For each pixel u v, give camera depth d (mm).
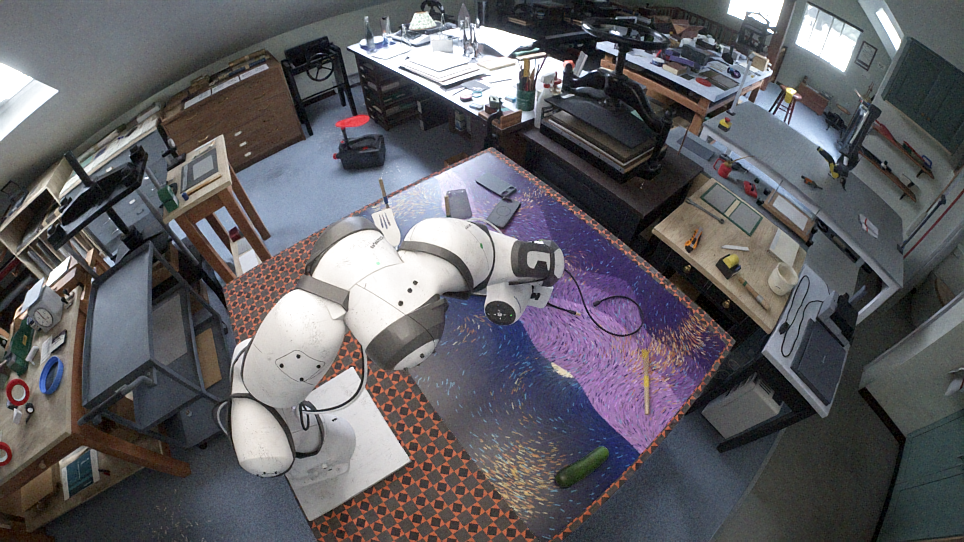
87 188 1118
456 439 799
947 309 777
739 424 1265
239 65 2772
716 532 1112
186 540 1117
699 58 2492
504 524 664
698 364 867
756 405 1141
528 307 1023
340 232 425
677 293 1024
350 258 410
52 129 1584
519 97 1741
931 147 1170
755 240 1249
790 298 1056
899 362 1054
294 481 705
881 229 1210
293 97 3173
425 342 397
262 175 2973
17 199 1657
